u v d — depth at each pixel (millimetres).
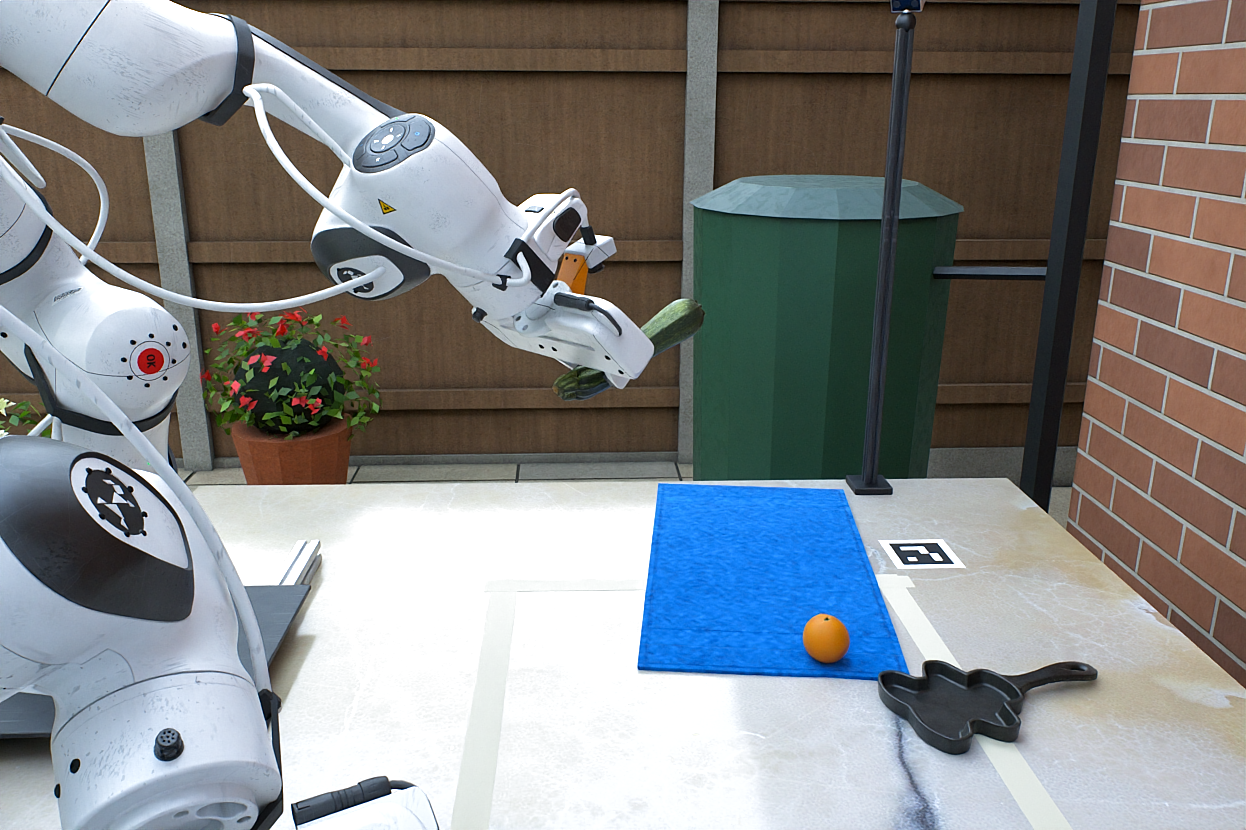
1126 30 3612
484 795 914
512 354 3834
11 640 396
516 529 1477
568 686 1084
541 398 3858
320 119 904
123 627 430
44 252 937
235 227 3648
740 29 3544
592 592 1290
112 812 419
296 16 3458
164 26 767
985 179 3738
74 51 735
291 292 3725
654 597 1269
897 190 1495
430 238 833
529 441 3937
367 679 1096
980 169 3726
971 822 883
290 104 816
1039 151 3719
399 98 3551
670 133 3633
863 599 1267
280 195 3624
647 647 1154
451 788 924
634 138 3631
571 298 883
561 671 1113
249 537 1446
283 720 1023
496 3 3479
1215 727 1019
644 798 912
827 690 1079
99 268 3665
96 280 988
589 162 3647
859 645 1160
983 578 1333
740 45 3559
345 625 1207
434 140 804
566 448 3953
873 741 994
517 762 960
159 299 3707
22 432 3823
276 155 776
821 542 1428
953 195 3749
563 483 1654
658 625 1202
